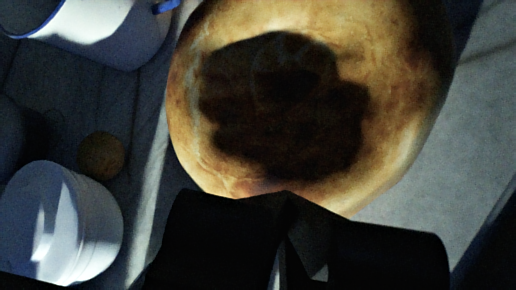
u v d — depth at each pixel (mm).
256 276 92
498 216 310
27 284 86
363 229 95
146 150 491
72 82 578
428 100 301
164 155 476
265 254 107
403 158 312
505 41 314
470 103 321
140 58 492
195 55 408
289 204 149
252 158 368
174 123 413
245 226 97
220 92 401
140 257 477
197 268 92
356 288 90
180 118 407
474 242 311
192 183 451
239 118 388
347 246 92
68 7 402
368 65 339
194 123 399
